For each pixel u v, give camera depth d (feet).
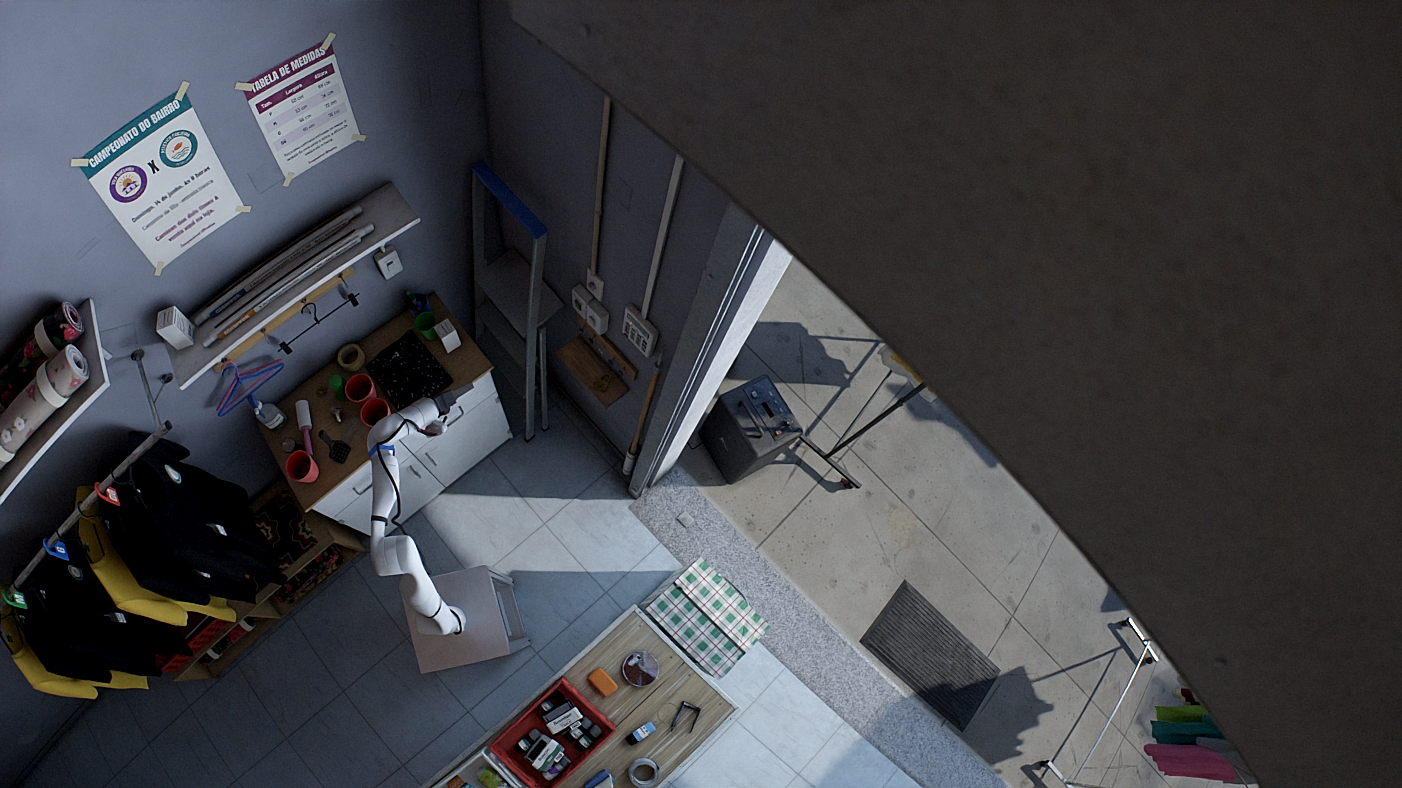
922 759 7.904
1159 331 0.569
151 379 3.624
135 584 3.168
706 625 6.668
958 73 0.580
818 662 8.381
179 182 2.823
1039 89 0.519
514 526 8.290
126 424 3.564
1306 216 0.348
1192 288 0.505
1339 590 0.453
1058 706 8.760
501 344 7.156
